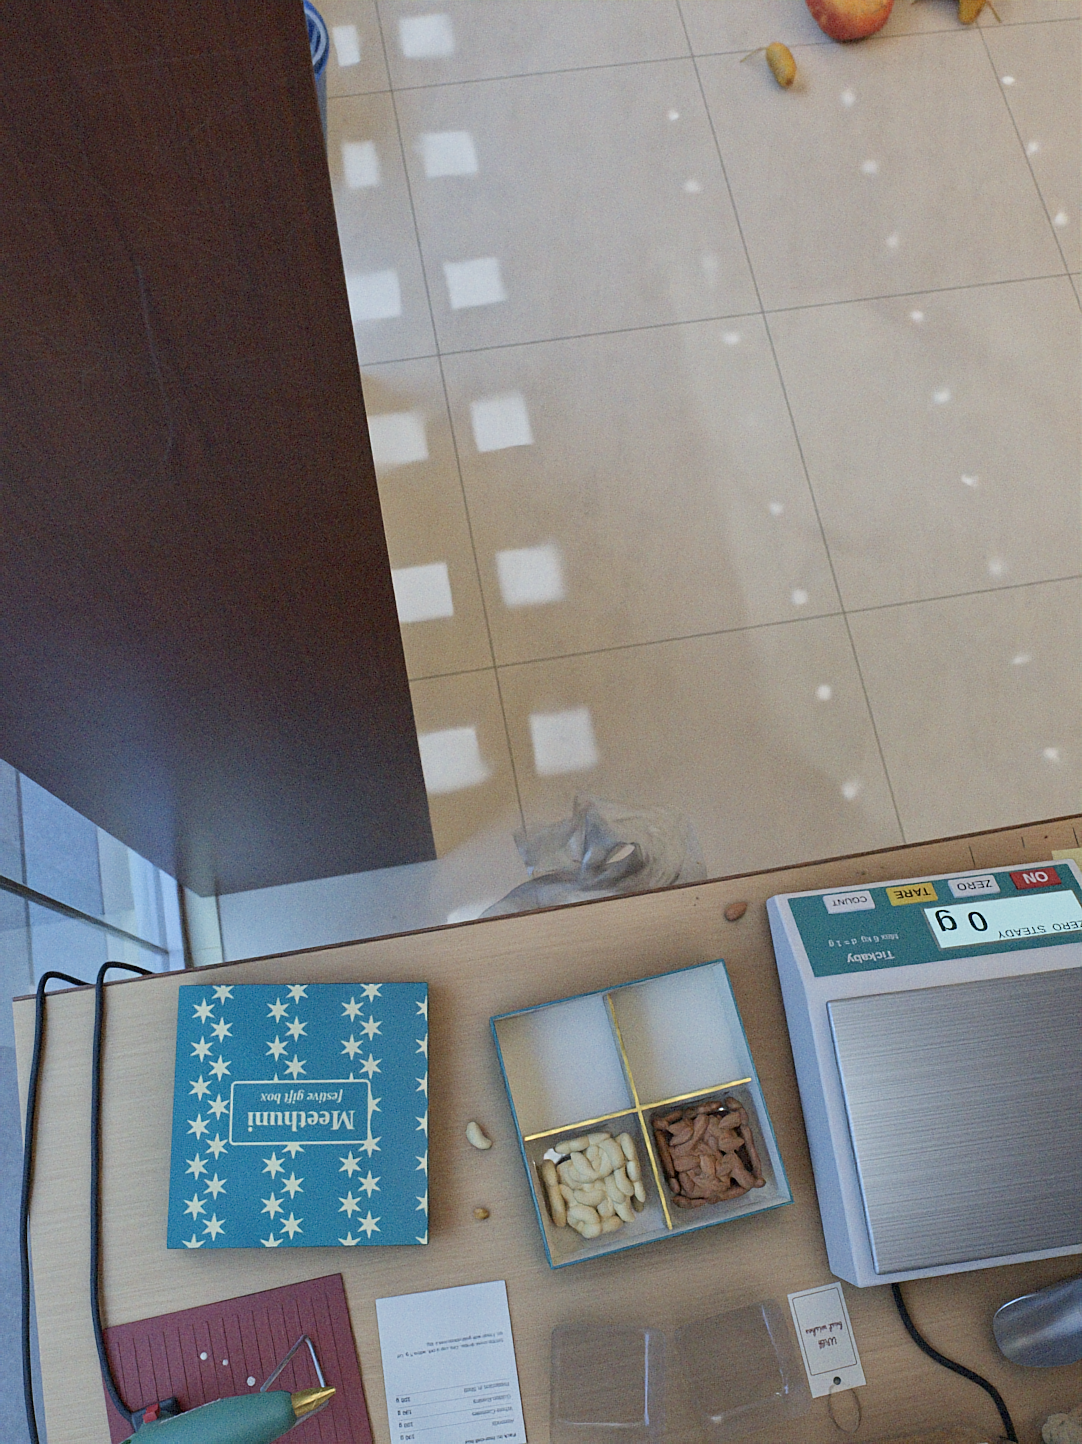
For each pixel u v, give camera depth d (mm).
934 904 1070
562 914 1112
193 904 1984
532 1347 1010
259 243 535
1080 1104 978
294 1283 1016
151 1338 997
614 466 2243
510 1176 1047
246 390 641
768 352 2324
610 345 2314
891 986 1018
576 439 2255
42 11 405
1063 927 1047
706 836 2055
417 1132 1022
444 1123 1057
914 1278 956
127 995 1077
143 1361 992
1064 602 2202
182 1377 989
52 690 998
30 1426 978
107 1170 1035
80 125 454
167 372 613
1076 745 2126
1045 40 2570
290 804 1499
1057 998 1002
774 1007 1096
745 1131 1038
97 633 905
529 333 2315
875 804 2082
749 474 2249
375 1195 1007
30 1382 991
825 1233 1030
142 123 459
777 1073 1080
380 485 2214
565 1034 1080
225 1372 992
